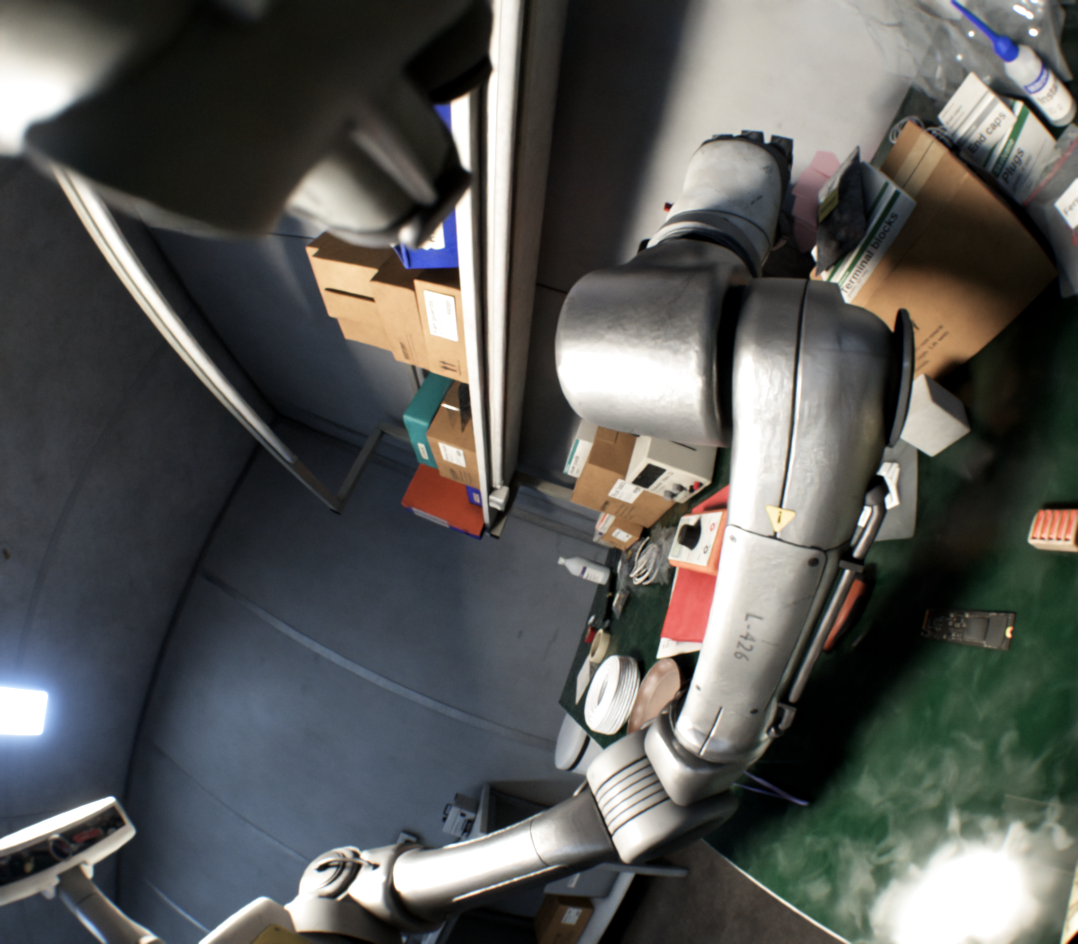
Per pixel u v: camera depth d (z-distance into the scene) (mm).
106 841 98
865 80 255
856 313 97
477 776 1615
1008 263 114
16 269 478
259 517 2098
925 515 216
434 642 1910
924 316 188
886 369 92
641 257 173
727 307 125
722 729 179
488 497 1218
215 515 2029
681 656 579
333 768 1542
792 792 219
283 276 1091
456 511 1454
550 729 1754
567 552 2173
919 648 176
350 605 1947
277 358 1643
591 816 238
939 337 192
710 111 415
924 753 126
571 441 1401
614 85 430
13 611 631
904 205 154
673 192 561
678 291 129
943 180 118
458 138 310
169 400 1478
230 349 1750
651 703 589
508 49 235
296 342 1449
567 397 176
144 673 1476
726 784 197
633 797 219
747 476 135
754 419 124
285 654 1782
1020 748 60
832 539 121
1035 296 112
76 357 885
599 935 875
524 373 1083
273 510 2127
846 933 72
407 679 1812
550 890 1046
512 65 250
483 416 800
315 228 873
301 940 135
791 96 337
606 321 146
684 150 488
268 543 2038
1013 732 70
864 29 190
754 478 133
